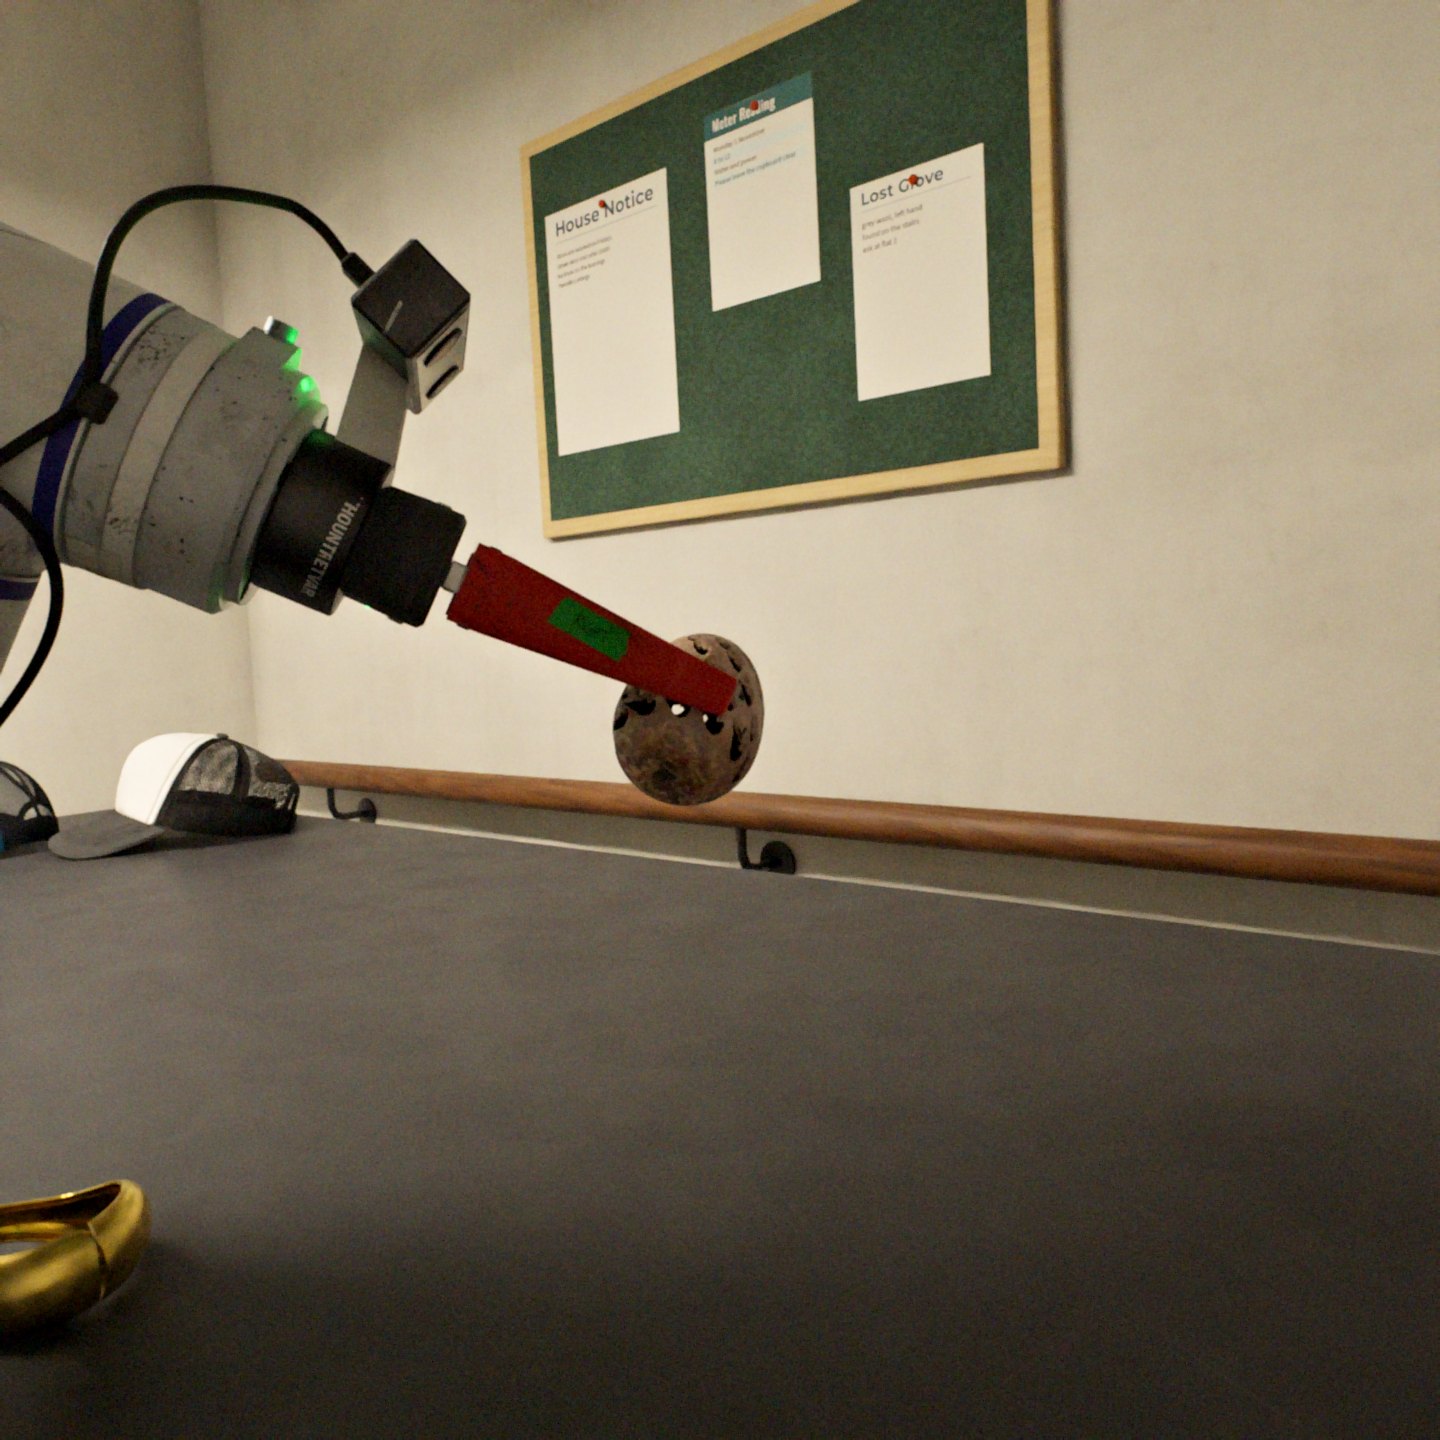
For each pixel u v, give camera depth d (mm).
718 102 1267
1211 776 1003
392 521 387
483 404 1602
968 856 1167
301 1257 413
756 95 1232
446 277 372
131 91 1928
